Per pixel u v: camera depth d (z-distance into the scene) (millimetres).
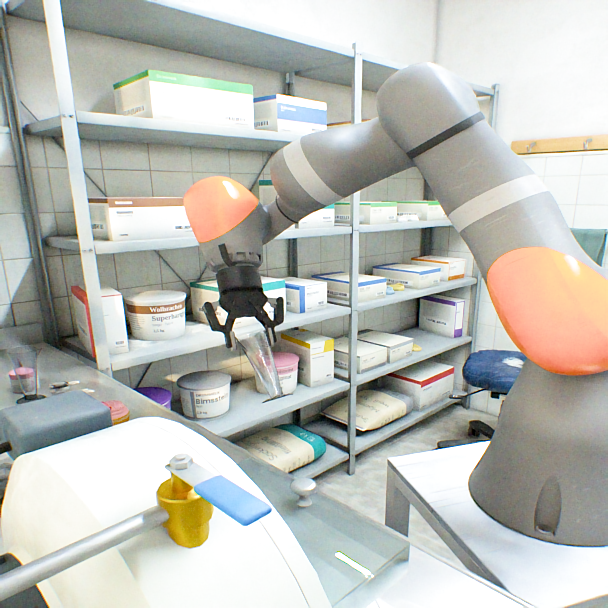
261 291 890
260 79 1845
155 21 1317
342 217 2034
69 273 1515
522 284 638
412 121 667
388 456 2308
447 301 2625
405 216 2119
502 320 678
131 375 1727
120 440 340
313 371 1963
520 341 647
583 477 686
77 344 1465
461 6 2378
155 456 319
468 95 676
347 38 2094
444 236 2698
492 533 713
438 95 650
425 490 816
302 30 1928
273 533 291
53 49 1064
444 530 747
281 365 1857
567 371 633
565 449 685
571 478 688
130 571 248
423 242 2759
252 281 864
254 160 1891
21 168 1361
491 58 2337
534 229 653
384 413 2316
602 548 682
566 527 688
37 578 216
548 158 2256
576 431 681
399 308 2751
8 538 356
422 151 684
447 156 674
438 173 696
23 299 1442
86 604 258
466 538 703
